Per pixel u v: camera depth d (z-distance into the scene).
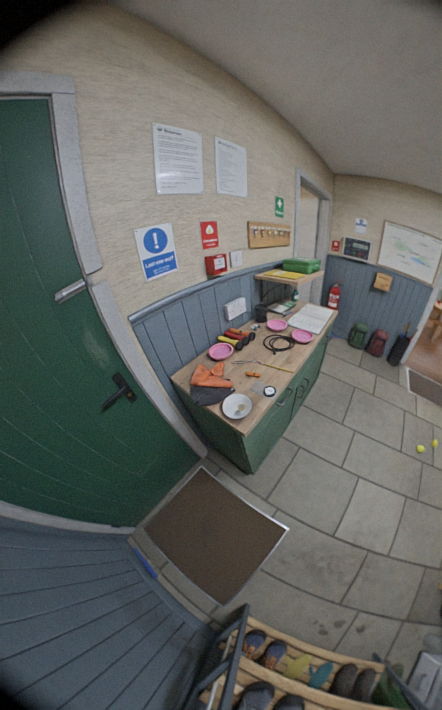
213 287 0.748
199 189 0.419
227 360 0.812
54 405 0.295
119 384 0.526
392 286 1.656
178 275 0.578
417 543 0.566
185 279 0.614
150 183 0.277
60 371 0.303
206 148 0.303
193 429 1.045
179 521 0.869
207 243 0.604
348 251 1.679
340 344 2.455
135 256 0.398
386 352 2.210
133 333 0.519
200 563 0.651
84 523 0.375
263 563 0.686
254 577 0.608
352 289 2.027
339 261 1.893
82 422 0.405
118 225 0.291
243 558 0.711
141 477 0.746
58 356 0.287
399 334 1.939
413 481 0.973
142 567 0.504
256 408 0.616
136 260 0.408
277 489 1.109
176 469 1.027
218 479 1.159
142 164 0.210
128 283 0.424
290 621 0.333
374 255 1.573
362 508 0.921
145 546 0.660
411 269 1.369
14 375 0.156
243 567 0.660
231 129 0.285
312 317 1.124
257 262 0.936
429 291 1.357
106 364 0.458
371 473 1.121
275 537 0.832
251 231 0.748
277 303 1.259
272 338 0.931
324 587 0.511
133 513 0.719
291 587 0.541
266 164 0.545
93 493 0.454
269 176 0.616
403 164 0.489
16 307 0.128
